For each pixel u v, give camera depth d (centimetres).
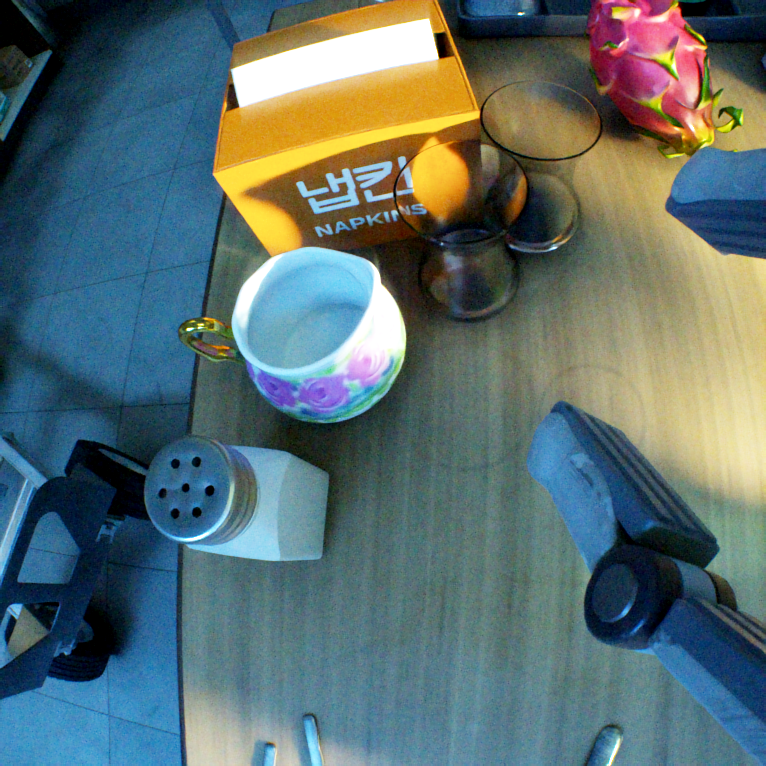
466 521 23.7
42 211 157.8
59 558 110.4
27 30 180.8
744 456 21.7
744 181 5.3
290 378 20.8
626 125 29.4
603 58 24.9
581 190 28.3
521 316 26.5
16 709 99.0
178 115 156.4
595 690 19.8
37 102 193.4
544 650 21.0
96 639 92.5
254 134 22.6
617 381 24.4
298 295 26.7
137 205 144.0
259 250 31.3
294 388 21.5
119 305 131.5
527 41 33.8
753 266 24.6
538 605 21.8
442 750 20.2
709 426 22.6
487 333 26.5
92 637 93.1
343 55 22.4
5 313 144.2
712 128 25.2
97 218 147.0
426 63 22.1
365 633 22.8
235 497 16.4
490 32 33.7
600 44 24.2
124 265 136.3
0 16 173.8
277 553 19.1
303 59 22.6
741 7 30.9
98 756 91.7
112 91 176.4
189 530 16.1
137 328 127.3
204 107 154.5
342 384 21.5
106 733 93.3
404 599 23.1
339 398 22.0
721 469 21.8
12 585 62.4
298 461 21.3
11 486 120.8
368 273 20.5
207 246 131.2
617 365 24.6
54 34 208.3
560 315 26.1
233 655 23.5
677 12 22.4
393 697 21.5
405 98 21.5
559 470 7.3
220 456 16.8
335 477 25.7
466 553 23.2
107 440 118.1
